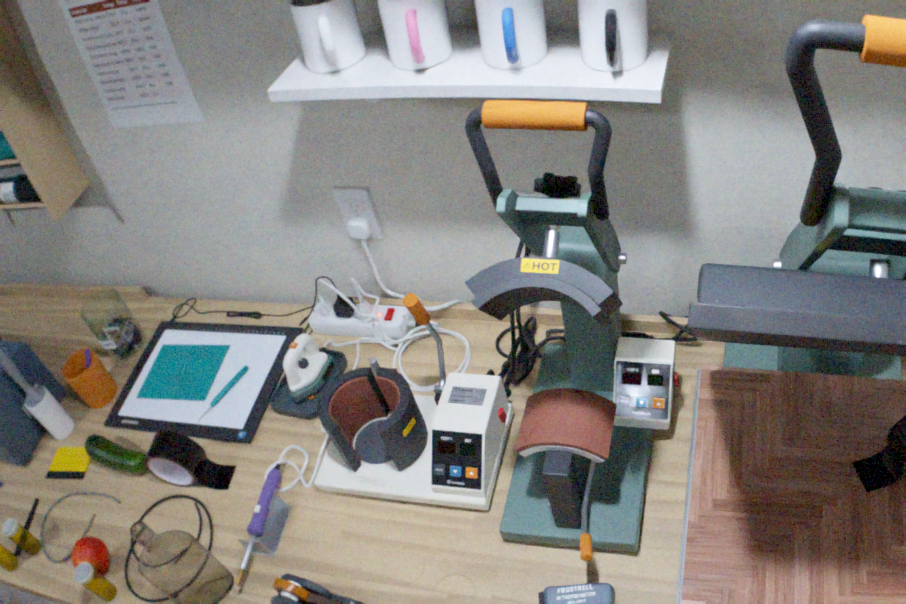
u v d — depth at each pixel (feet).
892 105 3.202
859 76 3.103
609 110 3.332
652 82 2.705
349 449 3.449
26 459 3.494
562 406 3.159
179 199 3.825
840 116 3.274
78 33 2.889
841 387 3.516
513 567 3.403
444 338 4.276
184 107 3.309
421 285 4.328
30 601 3.974
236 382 3.958
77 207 3.867
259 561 3.317
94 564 3.035
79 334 4.194
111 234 4.059
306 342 3.853
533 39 2.688
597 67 2.733
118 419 3.749
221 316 4.332
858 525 3.057
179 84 3.194
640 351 3.667
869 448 3.303
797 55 1.513
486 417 3.481
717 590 2.857
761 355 4.034
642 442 3.723
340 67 2.755
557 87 2.680
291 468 3.666
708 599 2.832
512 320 3.702
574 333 3.566
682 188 3.669
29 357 3.499
